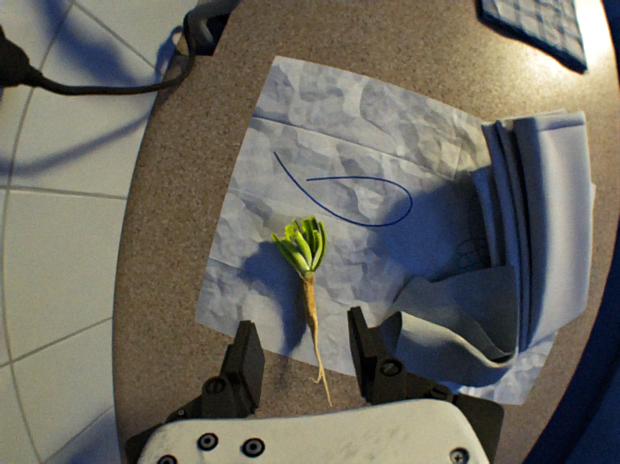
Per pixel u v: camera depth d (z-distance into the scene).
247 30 0.254
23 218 0.143
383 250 0.253
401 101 0.245
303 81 0.251
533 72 0.228
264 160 0.258
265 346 0.267
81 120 0.177
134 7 0.175
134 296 0.278
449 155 0.243
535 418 0.244
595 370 1.068
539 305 0.199
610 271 1.043
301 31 0.249
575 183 0.177
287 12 0.249
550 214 0.177
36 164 0.145
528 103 0.231
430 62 0.240
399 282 0.253
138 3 0.176
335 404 0.264
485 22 0.230
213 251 0.266
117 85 0.202
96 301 0.248
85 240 0.219
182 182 0.266
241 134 0.259
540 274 0.193
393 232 0.251
